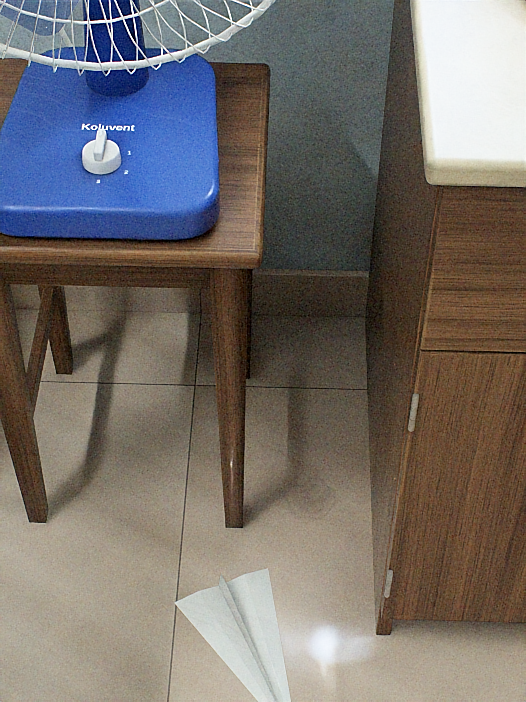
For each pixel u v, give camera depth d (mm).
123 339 1829
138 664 1484
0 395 1423
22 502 1637
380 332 1550
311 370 1791
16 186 1223
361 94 1578
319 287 1816
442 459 1220
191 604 1535
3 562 1577
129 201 1209
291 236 1760
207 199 1213
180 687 1465
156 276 1287
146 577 1563
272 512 1629
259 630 1511
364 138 1629
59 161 1248
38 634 1510
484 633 1514
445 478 1242
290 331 1841
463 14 1059
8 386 1410
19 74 1419
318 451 1695
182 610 1532
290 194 1703
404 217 1269
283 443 1704
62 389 1765
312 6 1487
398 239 1331
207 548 1592
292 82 1568
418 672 1479
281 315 1862
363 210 1720
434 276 1038
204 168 1242
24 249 1231
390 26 1505
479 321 1076
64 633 1511
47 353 1810
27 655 1492
